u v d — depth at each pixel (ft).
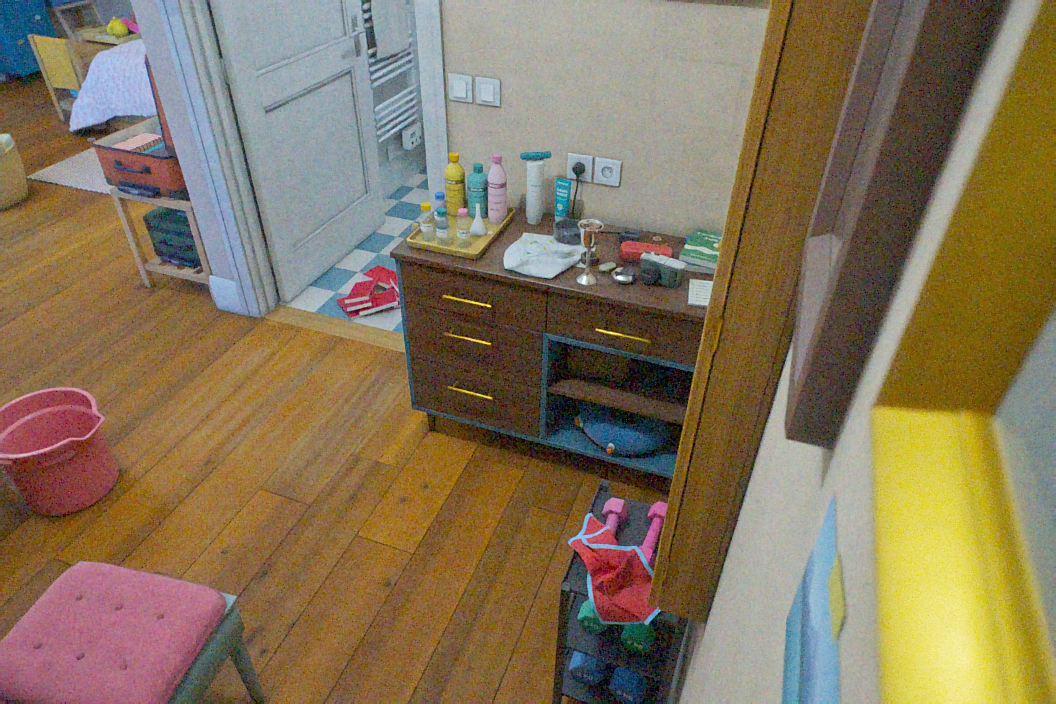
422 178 14.677
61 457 7.135
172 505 7.707
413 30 13.473
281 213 10.197
